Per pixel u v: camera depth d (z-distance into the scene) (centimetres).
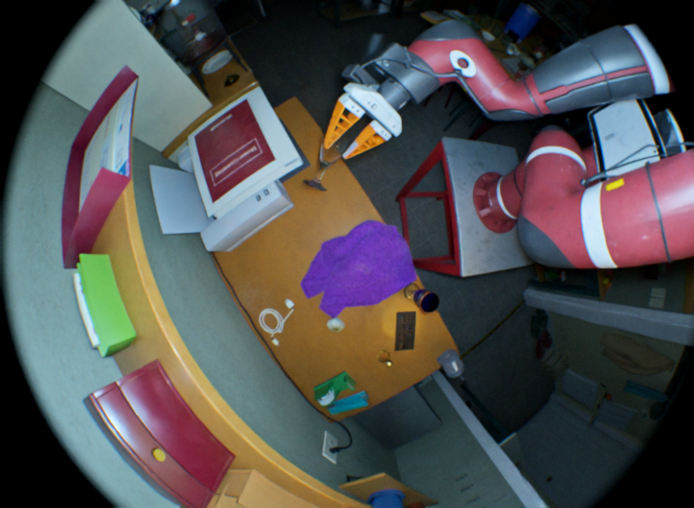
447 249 135.5
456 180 56.6
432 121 139.9
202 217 49.1
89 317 7.8
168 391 11.5
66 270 8.3
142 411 6.9
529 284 133.8
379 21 146.5
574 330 98.8
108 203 12.2
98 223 12.1
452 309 133.7
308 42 142.1
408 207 136.0
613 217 8.8
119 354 12.4
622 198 7.4
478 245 55.9
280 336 57.1
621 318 39.3
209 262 56.0
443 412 88.2
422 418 66.8
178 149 52.3
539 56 64.4
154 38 13.6
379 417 66.5
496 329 133.6
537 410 130.6
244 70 49.7
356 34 144.0
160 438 6.5
